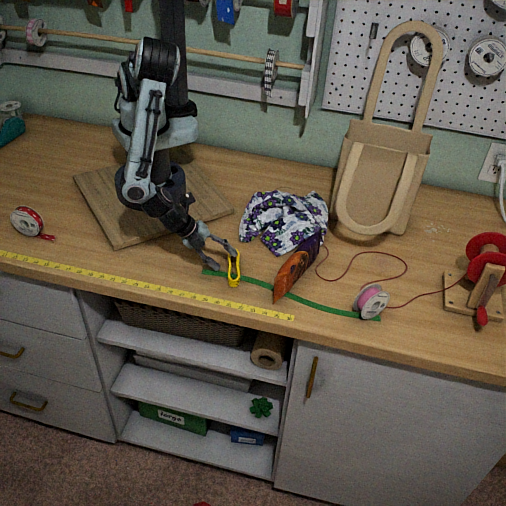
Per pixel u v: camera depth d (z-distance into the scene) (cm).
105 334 131.3
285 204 121.0
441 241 122.7
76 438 174.5
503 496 166.6
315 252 112.1
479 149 130.3
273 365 124.4
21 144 143.7
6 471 163.8
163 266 111.1
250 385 151.3
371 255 117.6
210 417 143.9
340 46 120.3
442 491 134.1
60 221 120.2
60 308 120.2
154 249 114.9
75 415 157.1
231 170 140.1
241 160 144.1
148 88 81.0
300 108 134.8
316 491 151.4
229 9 111.2
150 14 127.8
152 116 83.6
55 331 127.5
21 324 129.9
